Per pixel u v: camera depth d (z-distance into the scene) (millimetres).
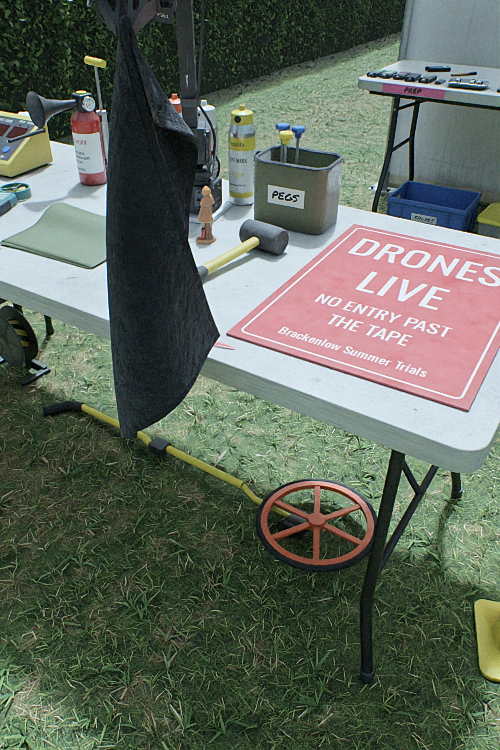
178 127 763
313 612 1498
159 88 752
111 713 1295
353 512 1740
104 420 2027
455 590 1552
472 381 986
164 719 1296
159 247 823
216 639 1440
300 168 1381
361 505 1672
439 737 1274
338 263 1327
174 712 1308
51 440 1987
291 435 2016
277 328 1111
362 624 1301
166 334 877
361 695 1340
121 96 734
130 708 1314
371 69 7012
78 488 1819
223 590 1545
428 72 3058
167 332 878
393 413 928
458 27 3285
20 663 1391
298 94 6040
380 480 1856
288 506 1681
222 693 1340
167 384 905
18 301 1264
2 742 1259
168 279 850
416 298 1205
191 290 890
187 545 1656
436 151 3647
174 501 1781
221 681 1348
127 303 845
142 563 1608
